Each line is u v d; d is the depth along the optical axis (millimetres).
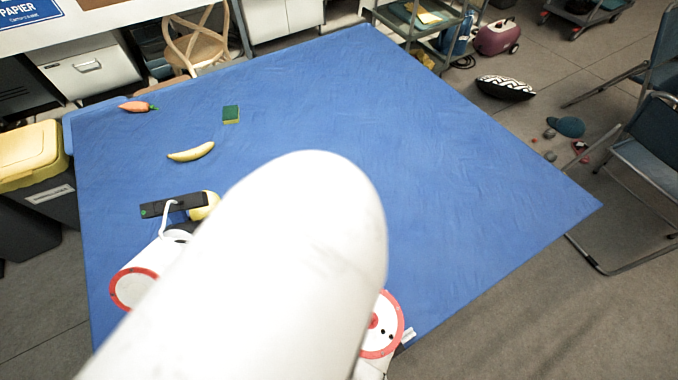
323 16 2973
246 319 117
